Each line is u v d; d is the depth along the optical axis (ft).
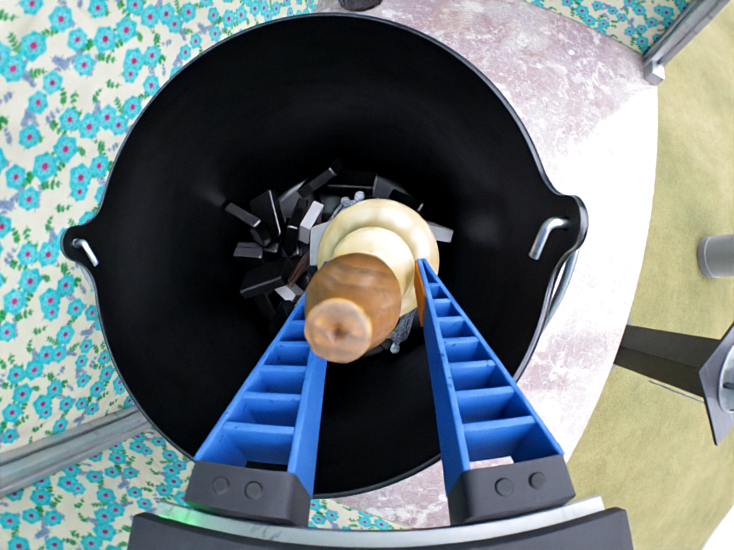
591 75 1.147
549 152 1.184
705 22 0.587
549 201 0.496
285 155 1.146
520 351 0.525
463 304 0.908
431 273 0.459
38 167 0.542
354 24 0.590
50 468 0.654
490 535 0.185
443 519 1.186
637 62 1.093
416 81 0.688
